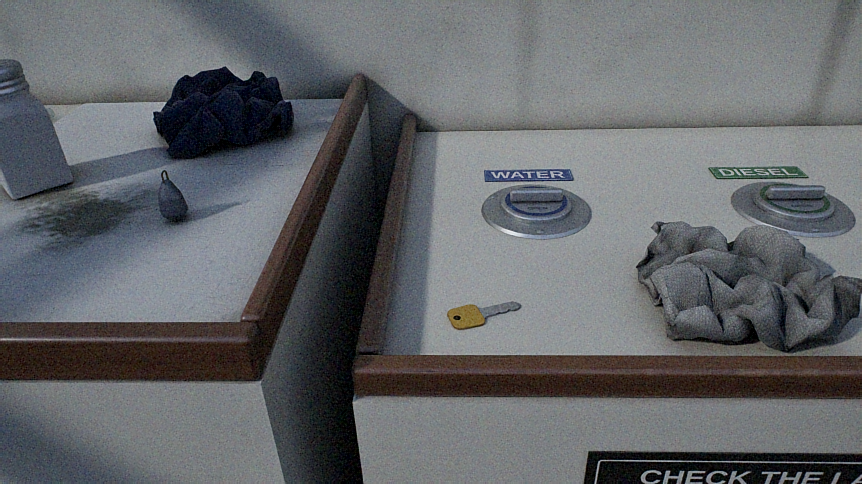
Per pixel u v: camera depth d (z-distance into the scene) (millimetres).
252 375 314
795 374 337
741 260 410
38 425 340
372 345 366
